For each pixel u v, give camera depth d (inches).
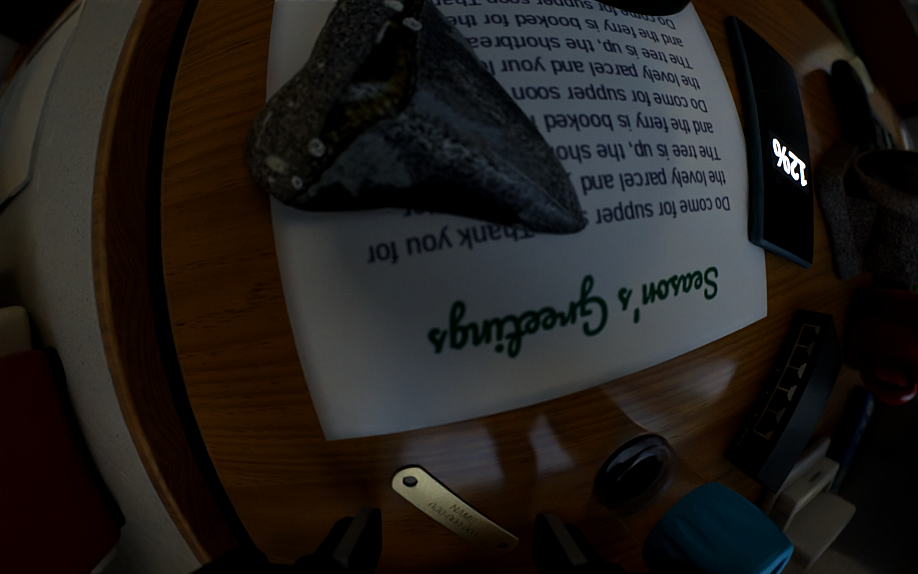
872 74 23.78
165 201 3.37
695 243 4.49
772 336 5.01
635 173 4.26
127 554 2.99
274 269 3.73
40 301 2.47
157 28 2.98
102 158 2.69
